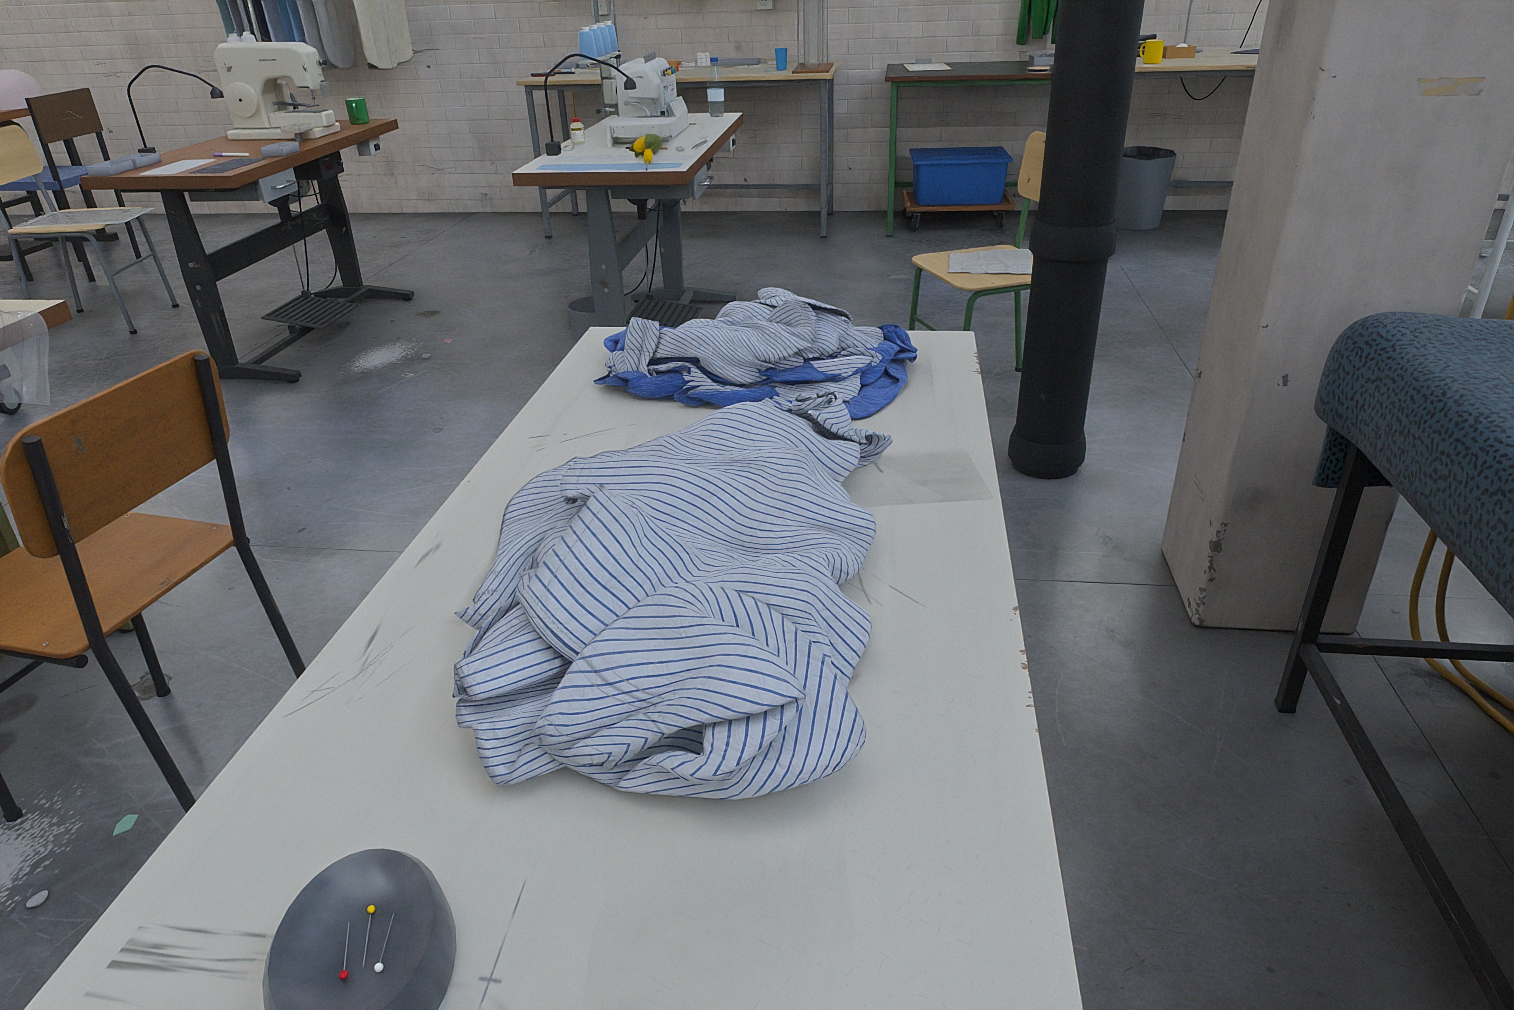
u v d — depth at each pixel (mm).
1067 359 2640
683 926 440
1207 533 2116
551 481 792
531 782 520
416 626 645
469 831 492
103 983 425
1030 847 472
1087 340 2627
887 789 507
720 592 568
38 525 1391
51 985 425
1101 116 2337
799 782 481
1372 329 1553
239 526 1758
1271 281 1810
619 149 3378
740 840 482
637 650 533
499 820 498
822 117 4924
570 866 471
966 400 932
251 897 462
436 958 405
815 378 924
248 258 3820
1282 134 1777
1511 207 3108
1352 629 2143
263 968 429
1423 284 1772
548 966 425
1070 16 2273
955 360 1022
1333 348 1631
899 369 985
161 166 3399
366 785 522
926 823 487
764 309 994
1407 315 1555
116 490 1509
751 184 5642
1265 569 2098
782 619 555
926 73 4848
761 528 660
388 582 692
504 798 511
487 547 729
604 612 567
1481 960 1281
